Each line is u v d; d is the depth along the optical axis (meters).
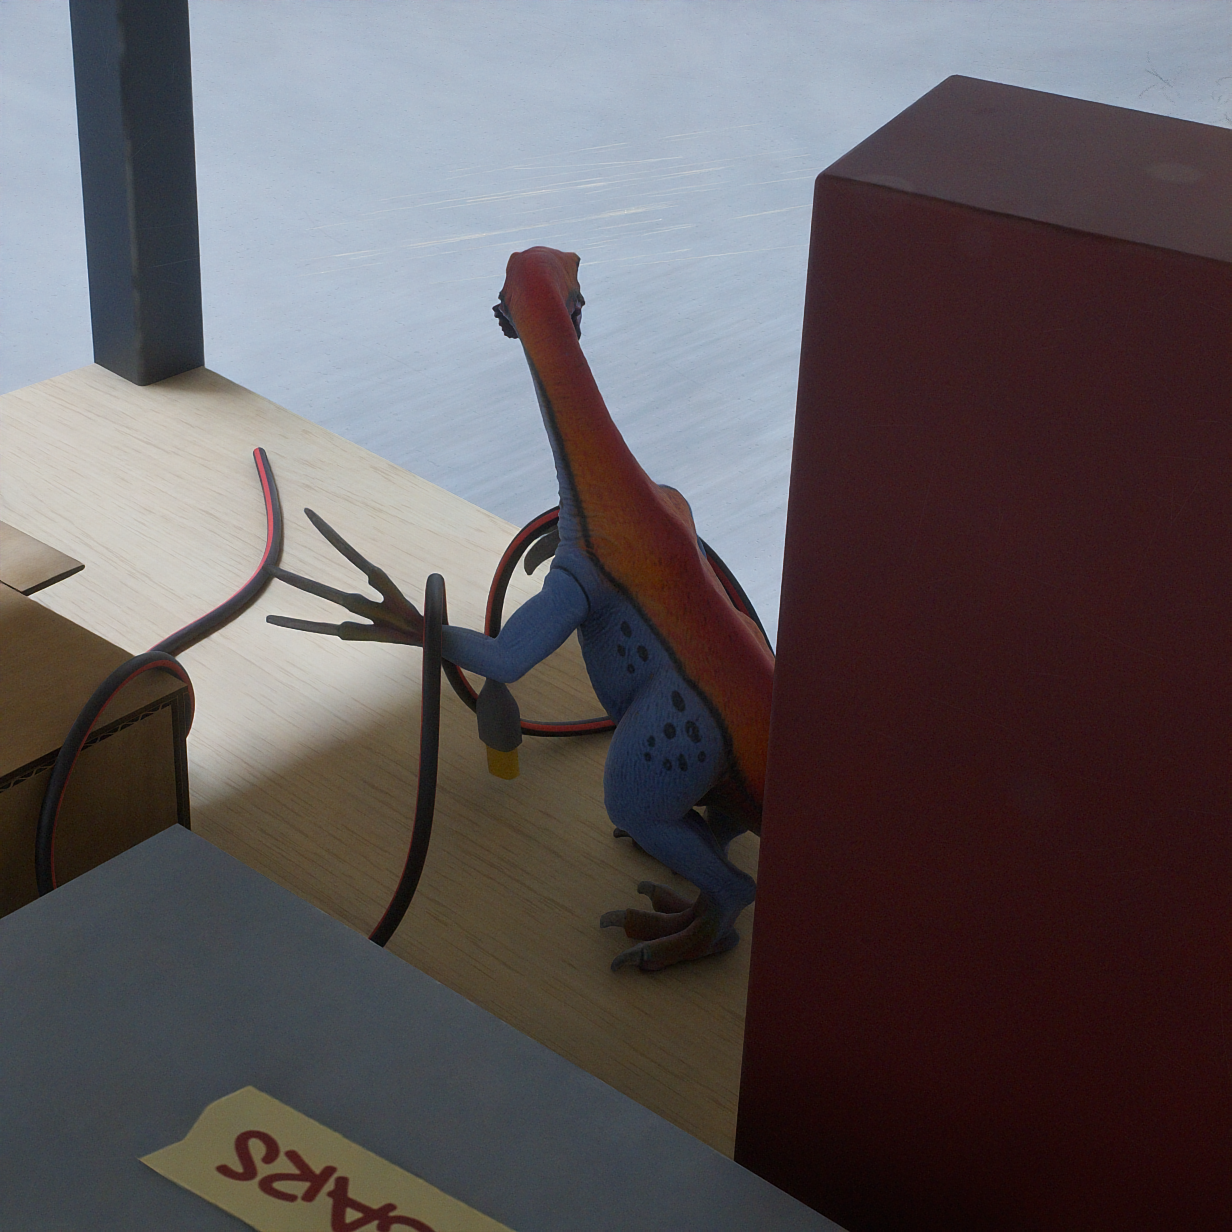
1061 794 0.522
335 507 0.996
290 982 0.582
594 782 0.842
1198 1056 0.535
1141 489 0.483
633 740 0.722
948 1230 0.589
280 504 0.997
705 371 1.631
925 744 0.533
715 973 0.758
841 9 2.289
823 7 2.292
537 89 2.077
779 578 1.407
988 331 0.484
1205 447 0.474
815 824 0.556
